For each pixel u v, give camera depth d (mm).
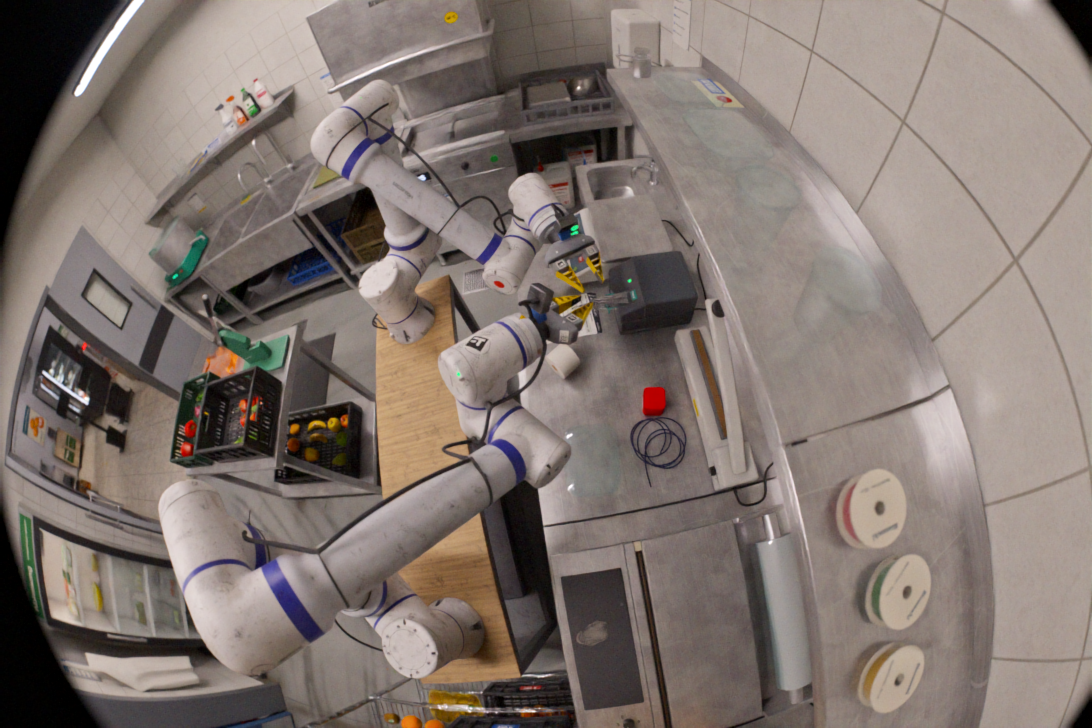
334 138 594
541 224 822
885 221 420
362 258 2272
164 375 1684
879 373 393
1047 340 170
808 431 375
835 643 274
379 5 832
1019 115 108
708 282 1162
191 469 1020
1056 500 146
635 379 1045
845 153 454
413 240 1113
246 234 1767
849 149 440
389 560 399
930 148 276
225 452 923
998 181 187
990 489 268
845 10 273
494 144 1678
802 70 456
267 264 1951
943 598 261
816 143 518
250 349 1097
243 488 1892
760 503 878
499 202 2048
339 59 994
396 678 1414
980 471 291
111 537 807
